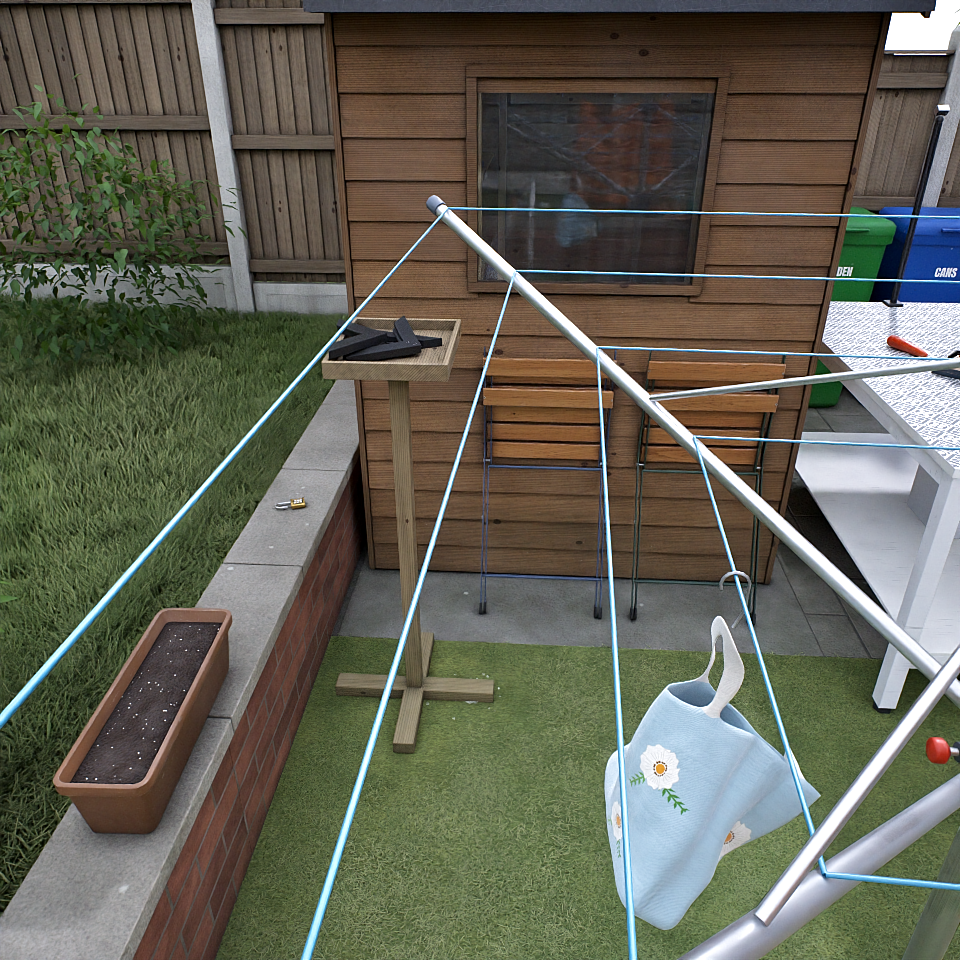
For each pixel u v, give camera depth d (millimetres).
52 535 2573
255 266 4673
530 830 1970
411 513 2069
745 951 410
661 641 2609
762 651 2565
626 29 2078
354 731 2265
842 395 4499
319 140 4315
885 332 2867
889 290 4052
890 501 2952
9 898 1500
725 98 2126
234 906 1795
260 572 2165
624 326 2460
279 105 4286
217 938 1703
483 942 1721
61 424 3283
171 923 1471
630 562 2882
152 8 4101
